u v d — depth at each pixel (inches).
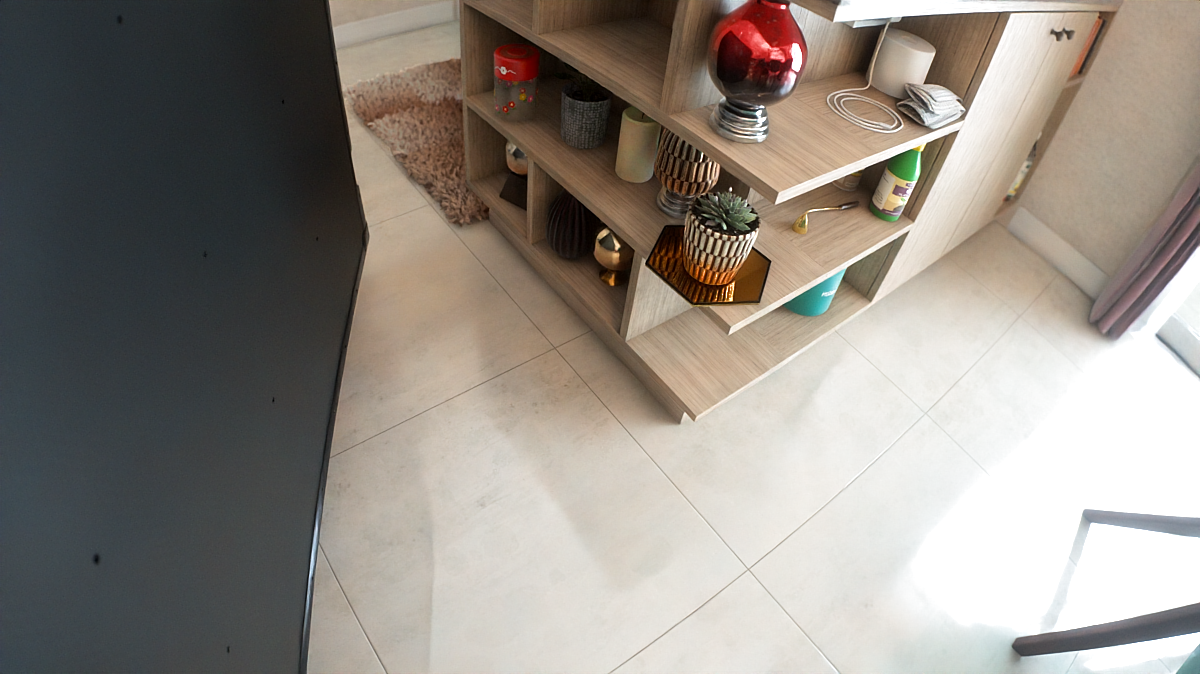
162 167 17.53
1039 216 66.92
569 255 50.81
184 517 18.71
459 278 56.84
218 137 21.67
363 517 41.14
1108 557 41.33
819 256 40.87
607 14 40.82
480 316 53.96
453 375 49.65
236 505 23.20
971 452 47.96
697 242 35.50
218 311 22.38
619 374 50.91
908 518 43.66
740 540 42.06
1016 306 61.24
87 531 13.15
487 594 38.46
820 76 38.14
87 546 13.06
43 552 11.23
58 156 12.07
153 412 17.22
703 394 44.22
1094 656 35.75
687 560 40.91
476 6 43.64
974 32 33.81
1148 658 35.14
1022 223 69.05
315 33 33.21
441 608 37.57
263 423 26.90
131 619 14.57
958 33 34.82
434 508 42.10
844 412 49.93
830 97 36.54
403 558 39.52
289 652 27.13
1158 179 51.41
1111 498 45.23
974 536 42.72
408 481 43.27
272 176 28.06
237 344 24.24
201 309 20.88
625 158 43.25
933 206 45.58
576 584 39.36
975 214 57.06
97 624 12.90
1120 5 45.86
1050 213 65.40
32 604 10.50
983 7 28.26
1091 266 62.70
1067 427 50.39
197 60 19.14
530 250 57.26
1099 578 40.08
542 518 42.28
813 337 48.70
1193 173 44.82
